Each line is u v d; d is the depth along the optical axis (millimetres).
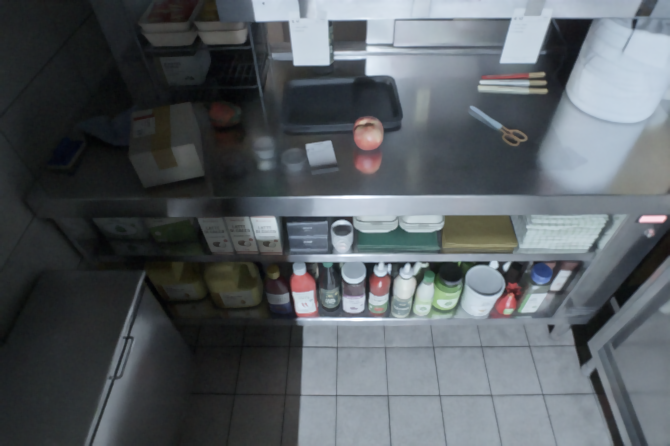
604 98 1205
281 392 1671
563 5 773
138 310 1112
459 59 1491
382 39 1529
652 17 784
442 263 1605
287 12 794
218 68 1494
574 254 1304
